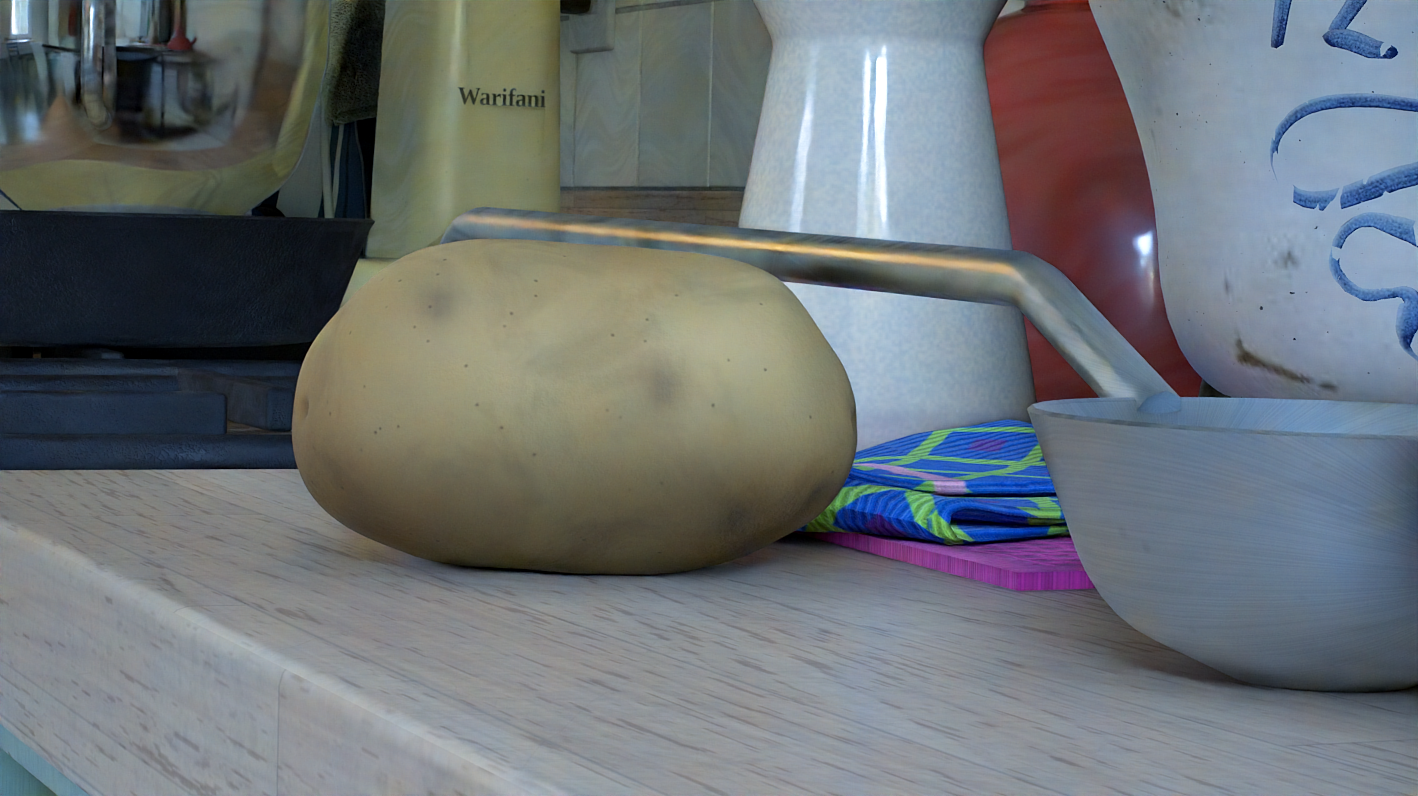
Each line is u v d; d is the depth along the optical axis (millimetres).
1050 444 416
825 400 511
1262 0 473
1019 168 964
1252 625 398
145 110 1586
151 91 1584
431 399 499
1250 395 507
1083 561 421
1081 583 522
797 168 699
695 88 1912
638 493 506
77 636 525
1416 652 399
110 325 1169
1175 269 511
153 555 537
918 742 364
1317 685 411
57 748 539
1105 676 422
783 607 489
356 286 1635
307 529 588
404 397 500
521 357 499
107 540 558
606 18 2029
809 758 351
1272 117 481
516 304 503
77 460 760
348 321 510
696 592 505
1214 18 482
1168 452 394
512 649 433
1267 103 480
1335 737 375
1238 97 484
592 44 2051
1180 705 398
